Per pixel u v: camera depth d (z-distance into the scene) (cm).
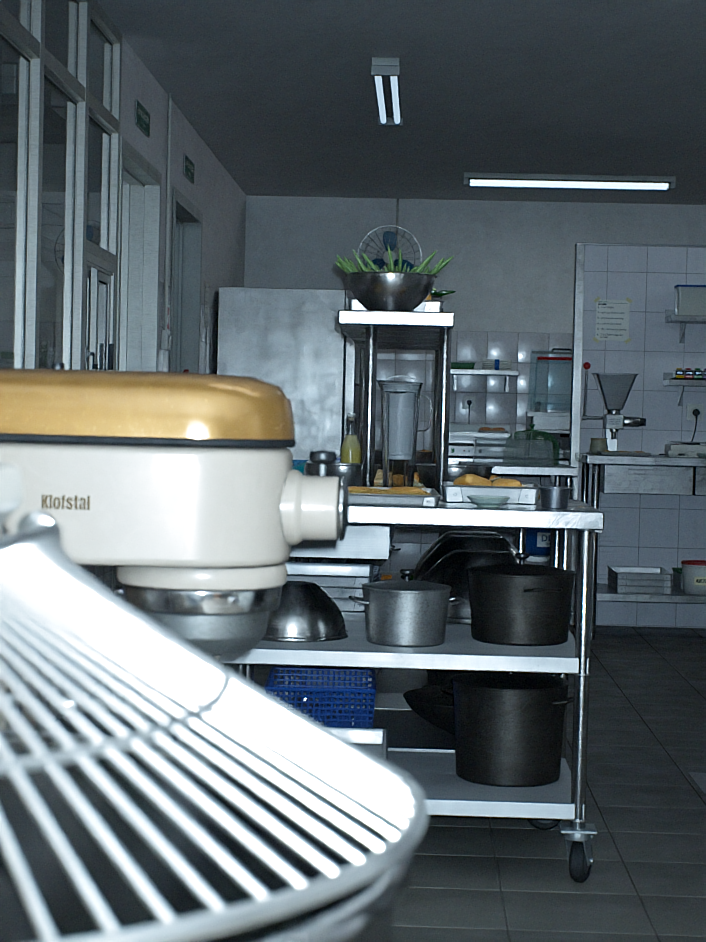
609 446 890.2
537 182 1023.4
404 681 571.9
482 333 1156.2
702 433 900.8
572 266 1153.2
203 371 953.0
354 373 995.4
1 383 225.7
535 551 1105.5
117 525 224.3
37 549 105.7
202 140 926.8
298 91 784.1
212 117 858.1
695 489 838.1
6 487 110.8
